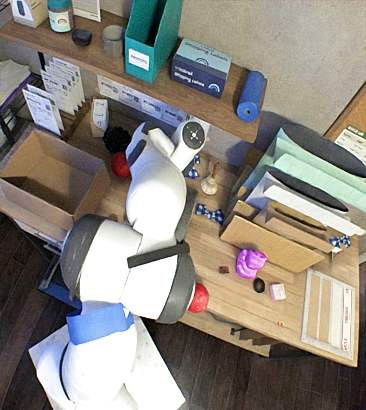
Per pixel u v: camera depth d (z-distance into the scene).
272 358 1.587
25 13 0.714
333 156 0.805
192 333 1.715
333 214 0.700
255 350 1.591
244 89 0.747
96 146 1.125
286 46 0.770
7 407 1.273
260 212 0.869
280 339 0.948
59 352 0.479
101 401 0.379
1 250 1.654
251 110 0.718
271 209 0.814
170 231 0.398
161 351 1.626
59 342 0.509
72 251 0.331
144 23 0.729
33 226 0.915
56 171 1.026
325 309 1.019
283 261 1.024
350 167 0.799
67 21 0.736
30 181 0.982
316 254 0.900
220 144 1.192
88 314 0.321
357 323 1.028
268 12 0.712
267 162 0.845
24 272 1.634
